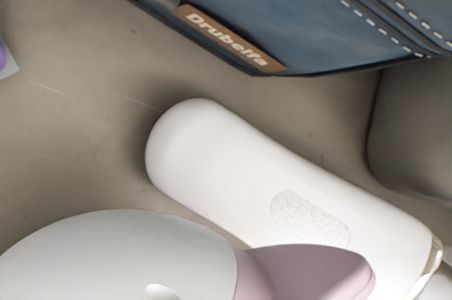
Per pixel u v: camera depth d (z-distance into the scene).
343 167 0.349
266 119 0.327
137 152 0.299
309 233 0.288
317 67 0.276
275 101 0.328
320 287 0.206
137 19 0.294
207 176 0.283
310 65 0.275
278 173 0.284
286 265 0.224
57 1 0.278
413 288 0.296
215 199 0.285
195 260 0.202
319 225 0.288
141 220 0.215
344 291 0.202
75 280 0.192
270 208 0.286
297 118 0.334
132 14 0.292
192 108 0.282
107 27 0.288
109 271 0.193
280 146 0.287
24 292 0.196
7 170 0.275
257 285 0.209
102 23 0.287
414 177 0.324
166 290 0.192
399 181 0.336
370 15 0.218
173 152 0.282
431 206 0.378
